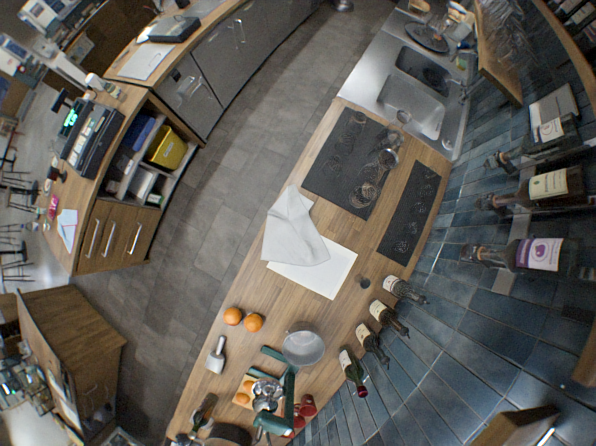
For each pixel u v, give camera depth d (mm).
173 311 1723
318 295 831
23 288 1741
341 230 839
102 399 1257
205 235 1745
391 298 827
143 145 1137
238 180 1759
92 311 1654
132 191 1375
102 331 1535
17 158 1852
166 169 1656
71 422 759
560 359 117
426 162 846
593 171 129
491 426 83
